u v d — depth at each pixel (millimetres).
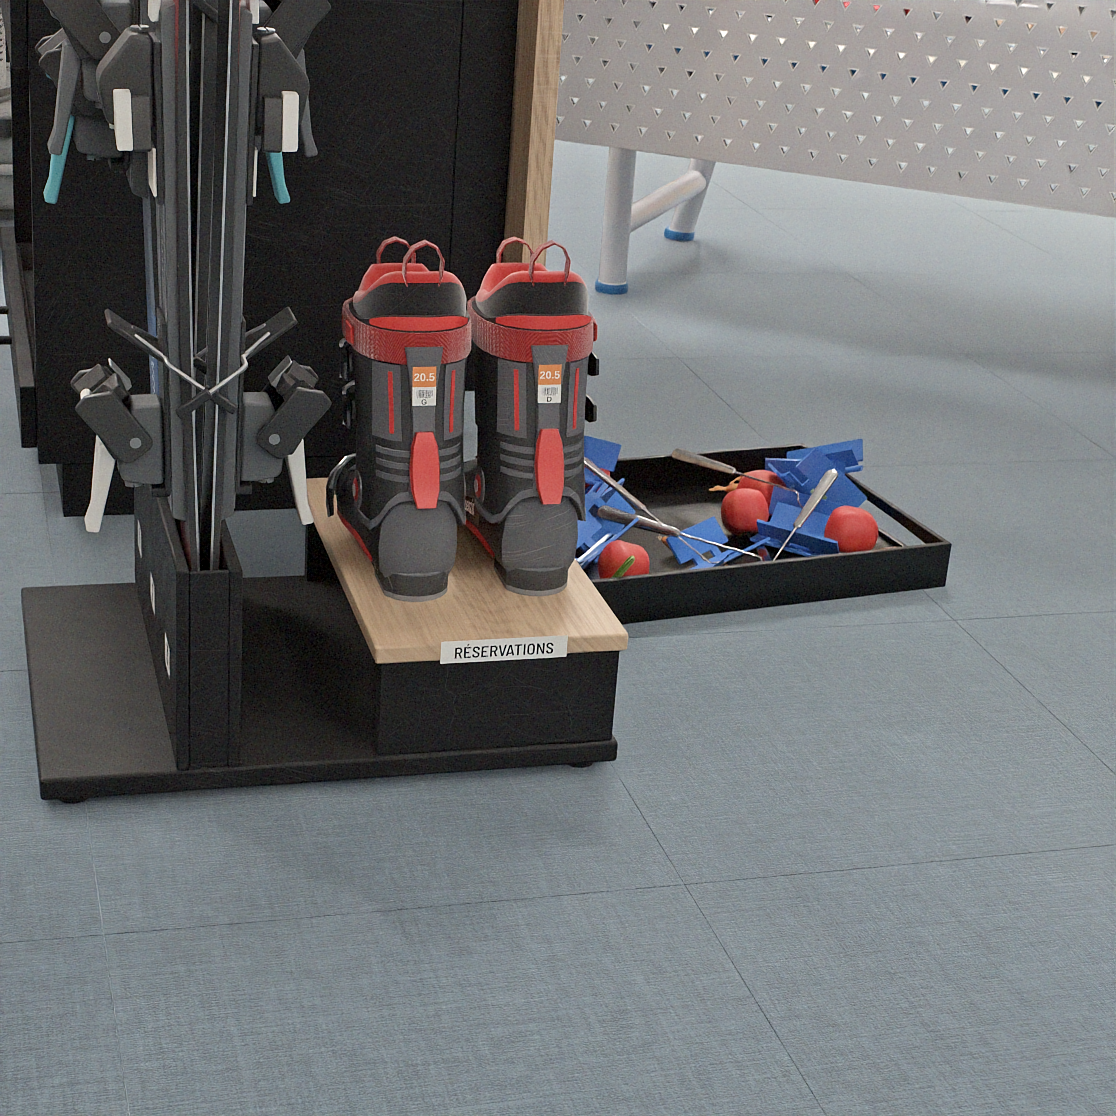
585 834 1882
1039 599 2465
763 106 2894
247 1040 1562
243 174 1720
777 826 1920
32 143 2302
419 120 2410
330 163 2402
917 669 2259
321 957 1671
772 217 4227
